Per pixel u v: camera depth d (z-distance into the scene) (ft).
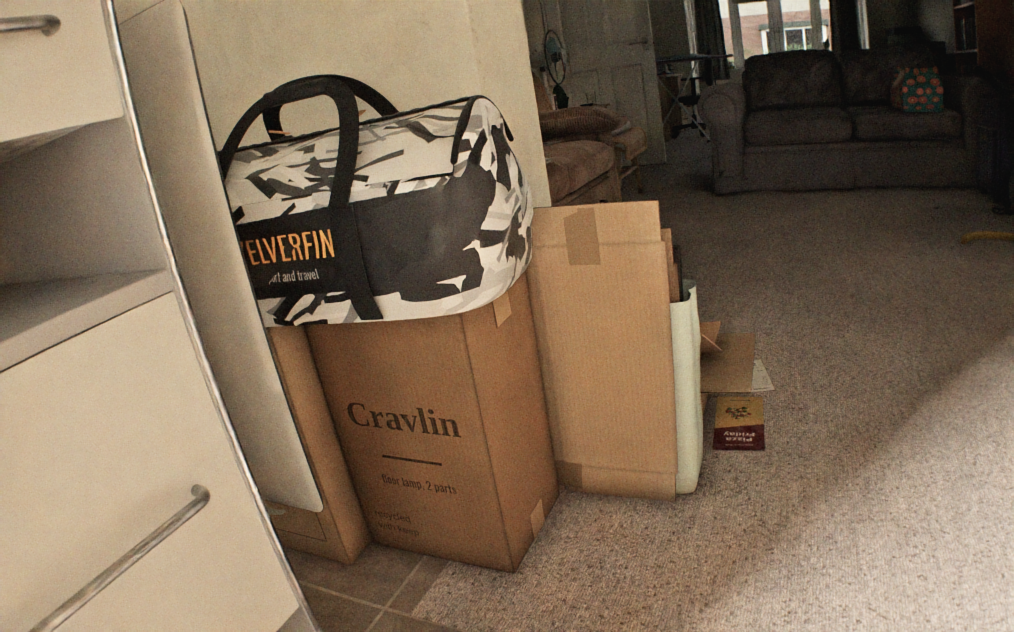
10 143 1.289
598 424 3.291
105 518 1.351
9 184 1.772
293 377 2.829
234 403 2.192
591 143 8.870
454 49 3.358
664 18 23.380
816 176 10.095
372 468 3.074
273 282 2.496
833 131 9.630
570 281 3.027
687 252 7.788
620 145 16.108
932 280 5.601
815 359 4.534
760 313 5.560
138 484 1.449
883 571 2.479
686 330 2.960
